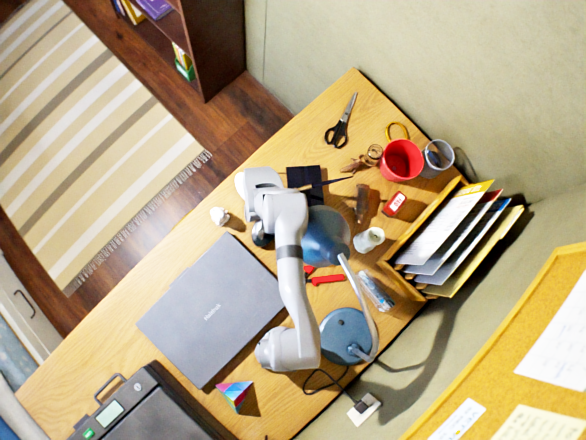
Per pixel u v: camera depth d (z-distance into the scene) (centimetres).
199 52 156.7
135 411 93.2
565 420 38.2
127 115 195.9
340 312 114.0
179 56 177.5
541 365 51.1
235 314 111.4
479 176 120.9
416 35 97.0
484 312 83.7
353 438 83.9
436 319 104.1
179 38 161.4
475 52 85.6
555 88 73.7
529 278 77.3
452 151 114.5
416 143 124.4
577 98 70.3
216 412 109.9
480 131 105.5
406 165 122.2
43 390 106.8
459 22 82.3
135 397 94.9
